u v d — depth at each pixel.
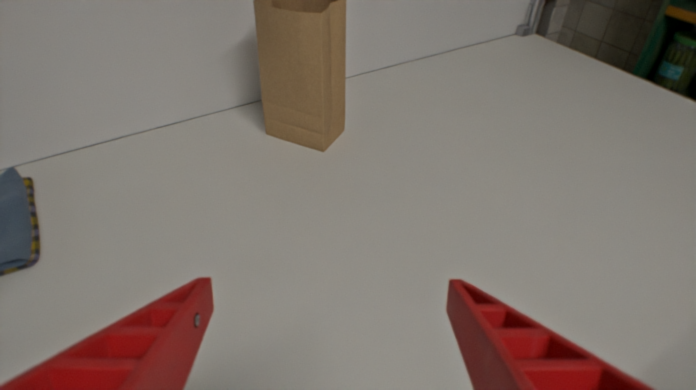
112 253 0.677
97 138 0.888
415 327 0.591
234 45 0.932
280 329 0.585
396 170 0.848
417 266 0.670
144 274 0.648
